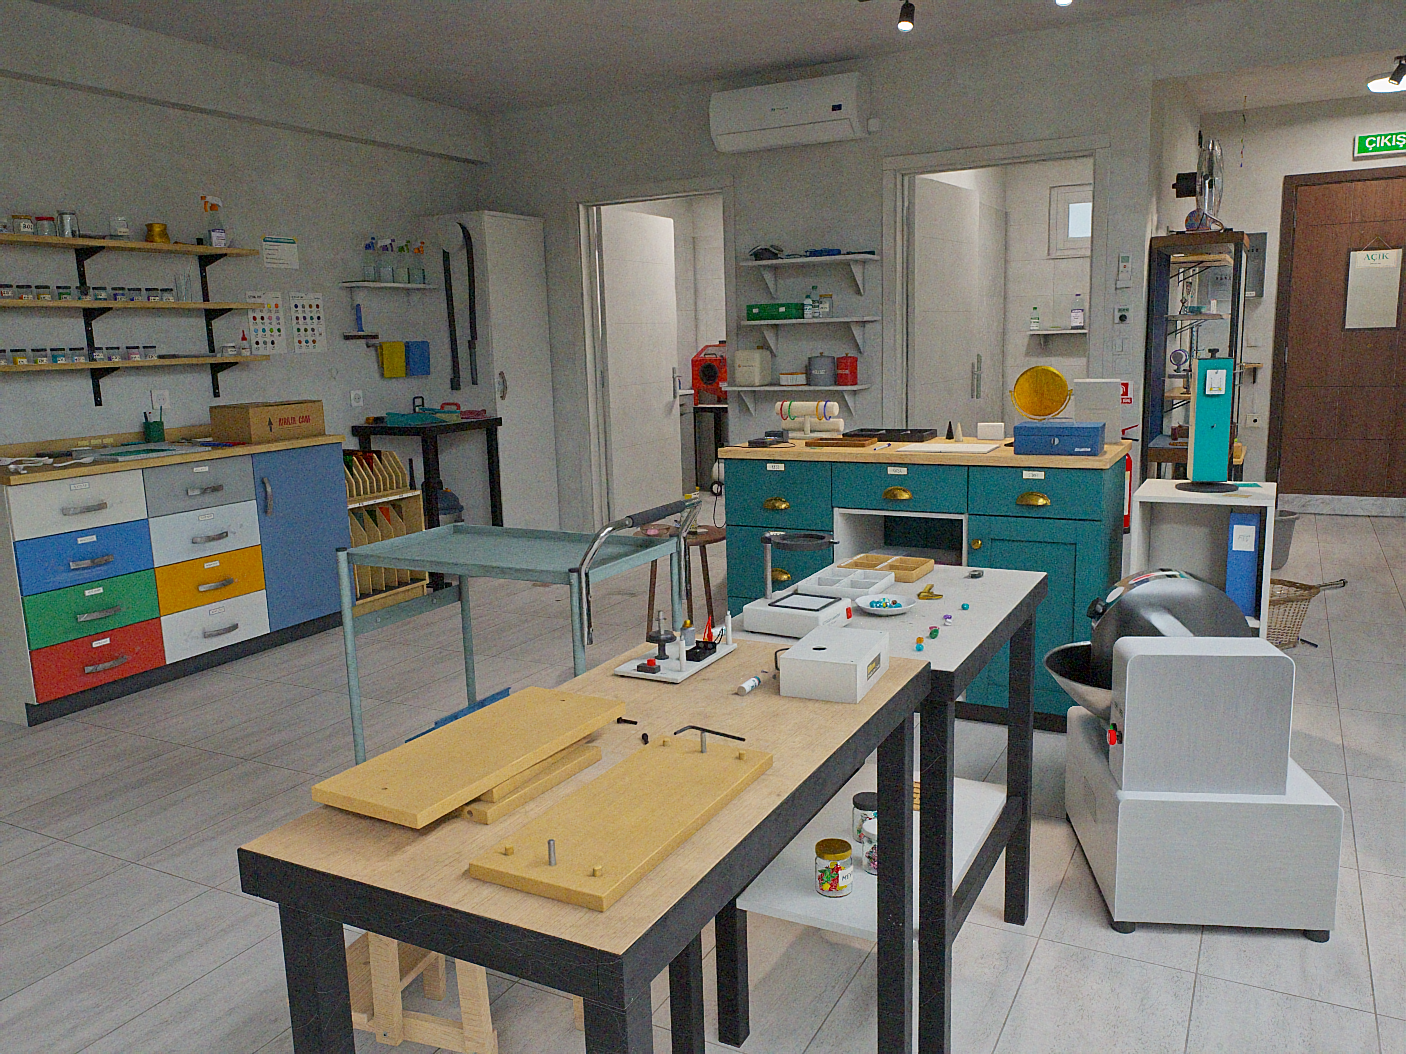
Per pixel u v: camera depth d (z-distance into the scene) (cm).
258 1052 203.5
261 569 461.6
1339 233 688.3
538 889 98.2
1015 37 503.2
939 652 175.1
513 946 94.0
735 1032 200.0
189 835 295.7
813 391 580.1
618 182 613.7
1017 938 233.4
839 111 527.3
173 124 480.1
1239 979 216.5
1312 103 683.1
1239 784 228.3
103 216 454.4
